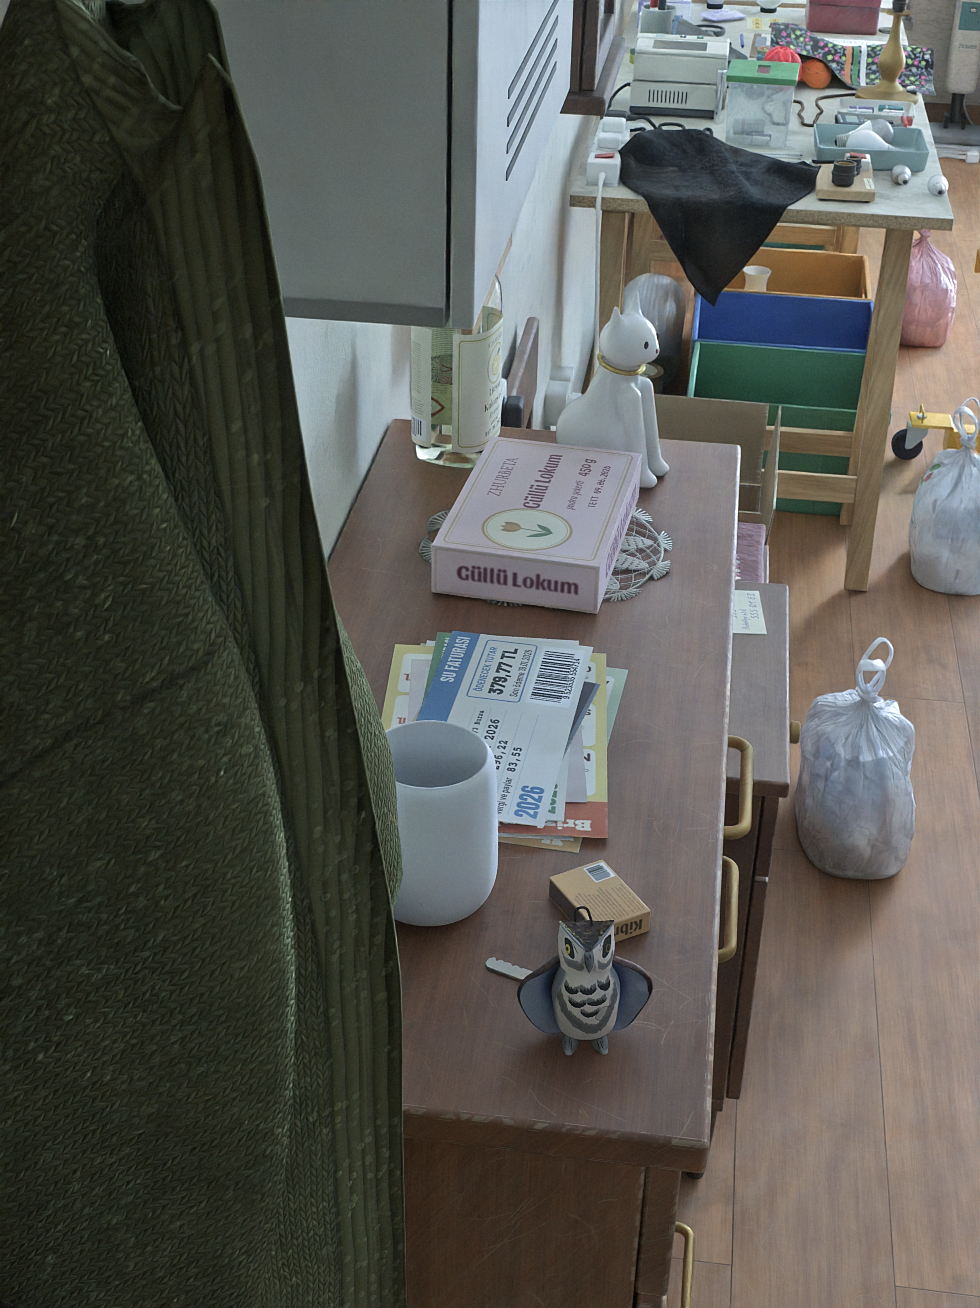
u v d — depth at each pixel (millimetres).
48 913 565
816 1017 2463
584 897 1024
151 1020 586
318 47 811
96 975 578
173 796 551
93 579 521
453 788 967
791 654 3278
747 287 4393
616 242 3293
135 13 517
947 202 3137
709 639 1301
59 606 524
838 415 3625
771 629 2114
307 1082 678
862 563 3453
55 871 559
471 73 808
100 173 488
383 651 1277
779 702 1979
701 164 3235
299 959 650
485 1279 974
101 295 517
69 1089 595
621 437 1493
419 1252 970
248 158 480
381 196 844
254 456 549
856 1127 2292
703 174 3210
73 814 552
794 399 3952
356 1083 692
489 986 981
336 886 643
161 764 546
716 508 1480
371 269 863
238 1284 637
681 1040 949
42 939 569
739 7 4462
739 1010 2029
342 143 833
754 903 1946
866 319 4175
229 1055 594
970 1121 2304
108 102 473
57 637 528
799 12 4427
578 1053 939
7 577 523
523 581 1323
